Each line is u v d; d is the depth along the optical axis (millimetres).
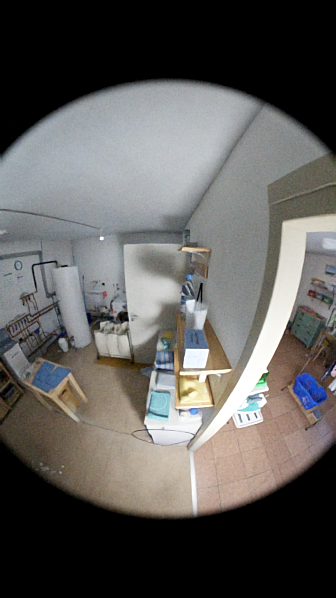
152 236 2985
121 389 1714
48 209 772
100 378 1851
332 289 1701
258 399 688
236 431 1053
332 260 1720
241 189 352
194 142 313
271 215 233
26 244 1575
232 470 598
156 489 474
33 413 897
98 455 740
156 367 1194
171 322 1945
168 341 1644
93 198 823
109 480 493
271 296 267
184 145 338
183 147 351
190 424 663
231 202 449
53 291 2502
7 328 1232
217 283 691
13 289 1414
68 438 812
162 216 1575
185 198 959
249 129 174
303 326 2437
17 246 1378
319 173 72
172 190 814
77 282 2220
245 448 810
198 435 678
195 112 161
